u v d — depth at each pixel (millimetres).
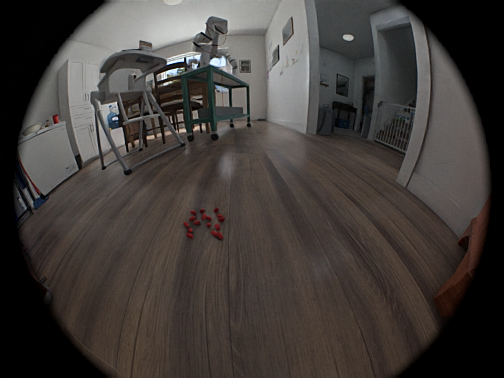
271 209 345
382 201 344
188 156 770
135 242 233
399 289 110
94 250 177
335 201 363
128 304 114
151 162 739
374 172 557
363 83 2615
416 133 297
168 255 220
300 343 95
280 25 1252
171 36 1569
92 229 232
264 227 293
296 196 392
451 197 150
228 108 1328
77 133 856
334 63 2618
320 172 537
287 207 350
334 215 312
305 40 884
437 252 115
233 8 1054
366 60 2000
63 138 566
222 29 626
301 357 76
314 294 159
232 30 1882
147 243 237
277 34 1497
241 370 66
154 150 1058
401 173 430
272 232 280
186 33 1643
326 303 141
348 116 3592
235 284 184
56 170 521
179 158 750
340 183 455
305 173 527
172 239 256
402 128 1277
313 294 159
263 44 2346
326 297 150
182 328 110
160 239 252
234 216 325
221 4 896
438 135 182
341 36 1489
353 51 1952
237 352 90
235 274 200
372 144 1425
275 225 297
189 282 179
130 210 330
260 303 156
